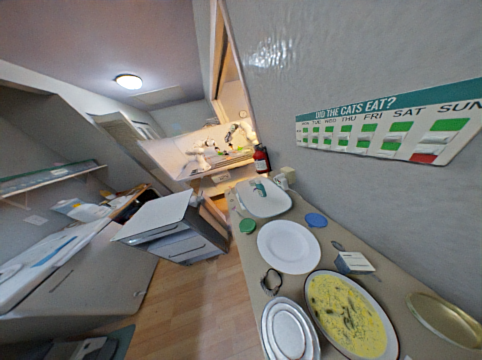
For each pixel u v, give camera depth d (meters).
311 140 0.403
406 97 0.183
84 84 1.295
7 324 0.523
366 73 0.216
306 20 0.260
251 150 2.056
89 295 0.698
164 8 0.776
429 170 0.204
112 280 0.821
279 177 0.650
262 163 0.856
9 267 0.656
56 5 0.631
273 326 0.230
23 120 1.116
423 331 0.237
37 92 0.994
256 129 0.808
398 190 0.257
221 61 1.016
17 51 0.801
